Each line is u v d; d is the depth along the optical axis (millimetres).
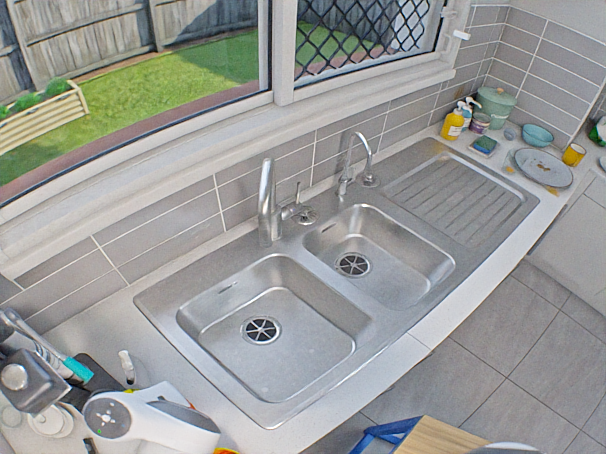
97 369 772
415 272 1188
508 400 1522
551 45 1149
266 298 1151
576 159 1302
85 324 868
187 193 860
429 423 839
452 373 1638
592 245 1623
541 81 1304
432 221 1145
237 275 997
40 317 787
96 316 887
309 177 1163
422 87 1164
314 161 1115
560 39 1099
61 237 669
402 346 868
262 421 735
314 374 993
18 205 638
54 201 686
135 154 767
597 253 1620
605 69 1042
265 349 1040
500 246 1079
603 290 1696
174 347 846
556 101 1315
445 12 969
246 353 1029
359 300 950
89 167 707
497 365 1656
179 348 844
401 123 1294
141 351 834
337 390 793
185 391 775
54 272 735
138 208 764
